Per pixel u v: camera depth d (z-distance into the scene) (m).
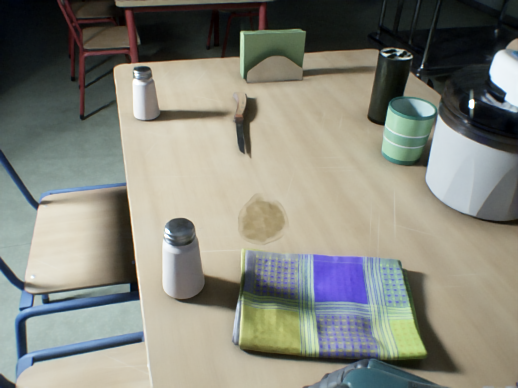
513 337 0.612
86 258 1.107
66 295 1.604
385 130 0.926
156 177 0.862
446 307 0.647
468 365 0.575
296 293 0.637
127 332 1.496
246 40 1.172
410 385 0.338
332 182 0.876
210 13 4.302
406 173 0.912
